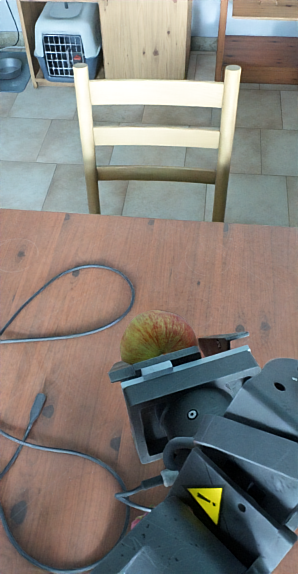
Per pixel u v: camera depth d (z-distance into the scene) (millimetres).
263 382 288
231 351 401
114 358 859
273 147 2386
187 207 2161
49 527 700
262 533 272
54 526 701
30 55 2623
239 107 2591
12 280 970
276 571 658
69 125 2548
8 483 738
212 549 264
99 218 1064
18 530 699
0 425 793
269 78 2683
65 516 708
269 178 2255
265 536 271
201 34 2880
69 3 2567
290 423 269
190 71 2815
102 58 2818
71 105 2655
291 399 283
